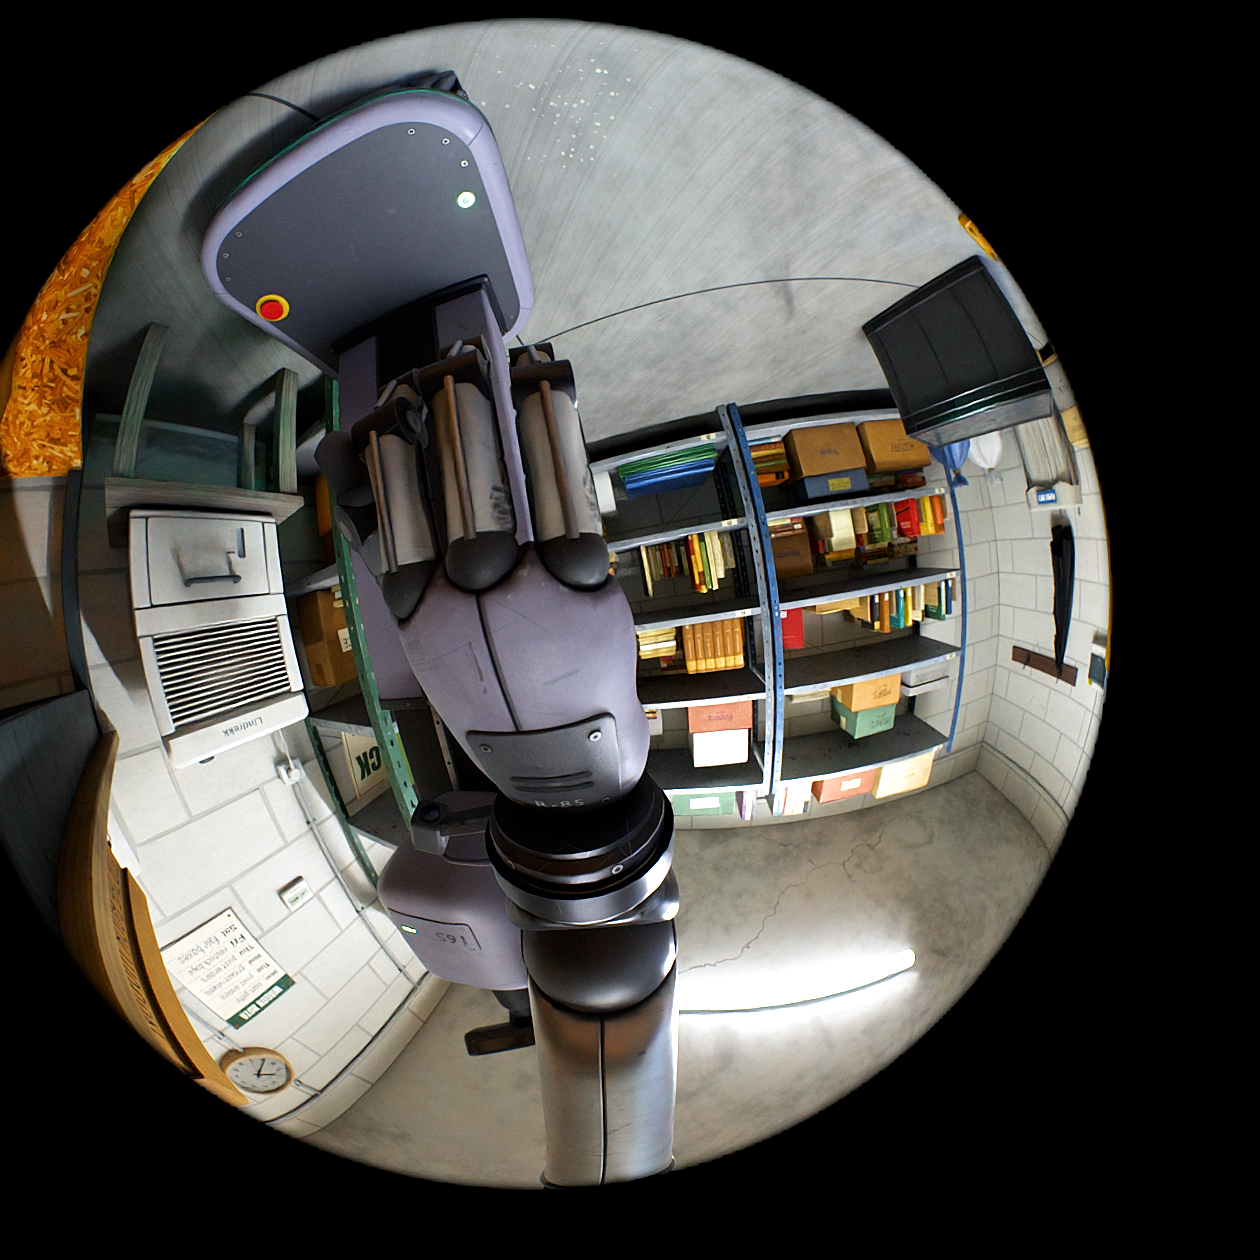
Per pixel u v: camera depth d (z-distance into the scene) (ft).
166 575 1.170
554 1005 0.225
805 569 4.211
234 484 2.310
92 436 0.914
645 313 2.040
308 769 2.655
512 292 1.125
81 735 0.559
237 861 1.661
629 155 0.668
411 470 0.196
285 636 1.896
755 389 3.264
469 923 0.599
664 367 2.860
